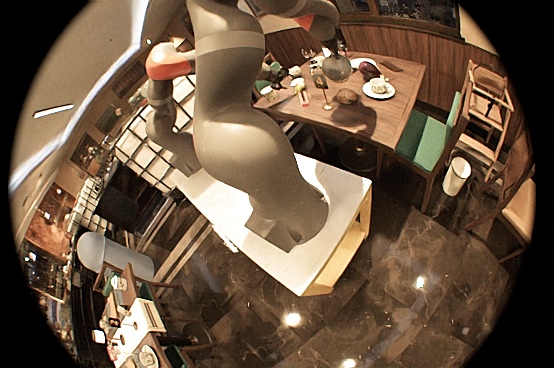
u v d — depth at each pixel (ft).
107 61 7.060
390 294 2.881
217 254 5.291
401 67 2.589
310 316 3.391
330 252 1.804
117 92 12.638
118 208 6.642
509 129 1.649
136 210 7.400
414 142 2.700
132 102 21.821
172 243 6.404
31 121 2.150
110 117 13.363
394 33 3.059
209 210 2.857
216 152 1.042
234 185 1.183
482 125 2.559
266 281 4.277
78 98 6.900
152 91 2.039
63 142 8.156
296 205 1.627
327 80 3.222
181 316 4.582
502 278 1.229
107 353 3.507
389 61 2.833
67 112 6.362
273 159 1.078
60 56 1.774
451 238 2.668
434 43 2.307
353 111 2.515
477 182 2.692
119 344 2.027
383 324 2.579
